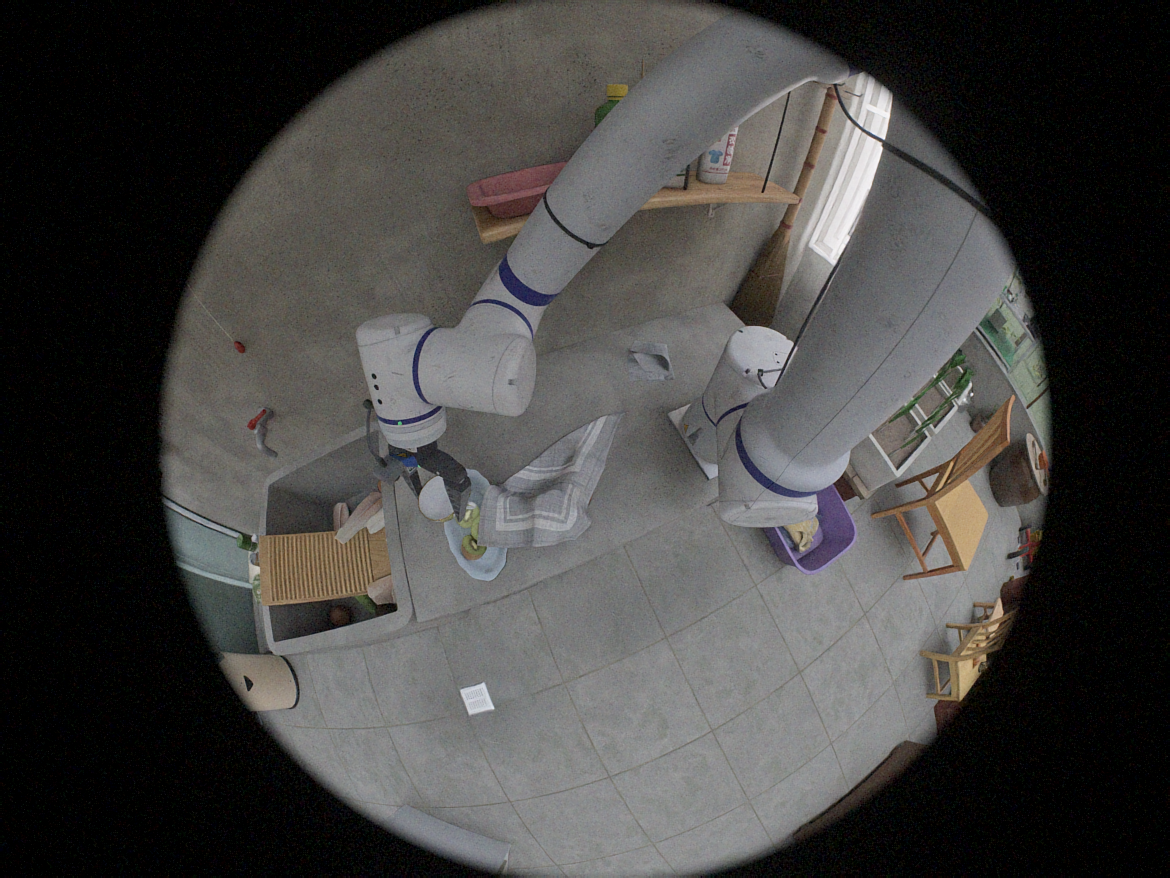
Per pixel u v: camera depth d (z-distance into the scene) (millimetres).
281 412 565
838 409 221
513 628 1185
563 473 639
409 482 497
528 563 594
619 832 697
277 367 476
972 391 1544
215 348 328
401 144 303
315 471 746
